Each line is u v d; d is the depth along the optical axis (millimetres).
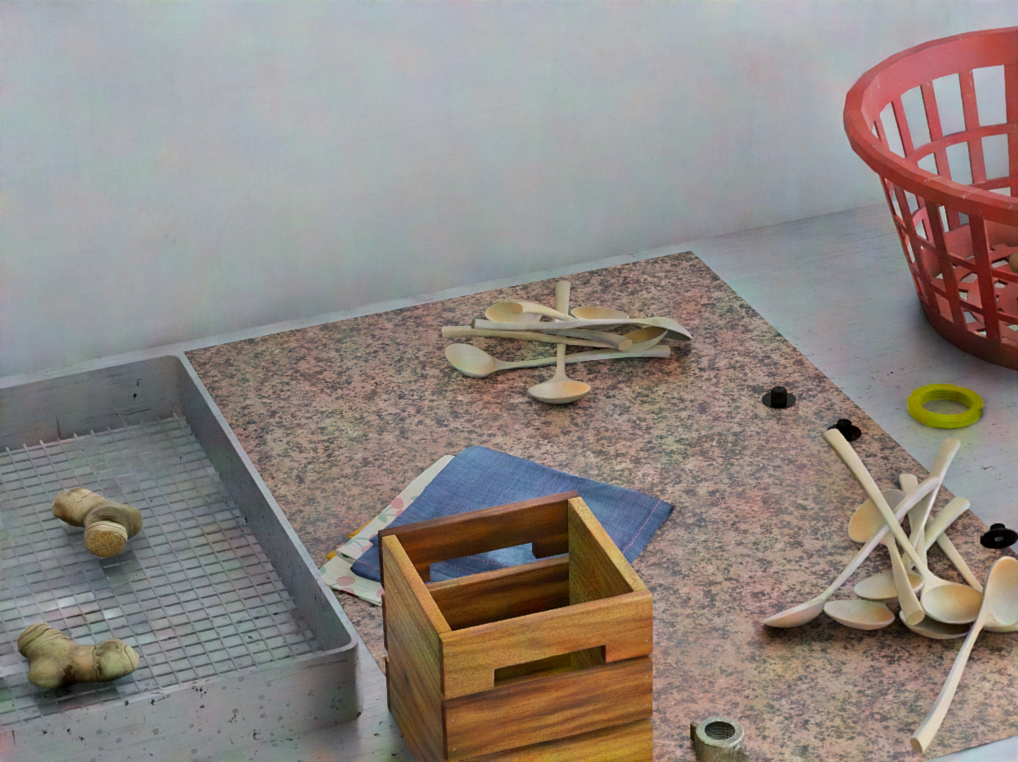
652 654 1575
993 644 1575
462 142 2005
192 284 1972
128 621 1615
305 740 1508
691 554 1672
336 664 1502
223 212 1955
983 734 1496
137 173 1914
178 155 1920
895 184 1818
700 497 1734
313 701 1508
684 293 1999
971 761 1475
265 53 1910
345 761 1490
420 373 1896
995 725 1503
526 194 2047
